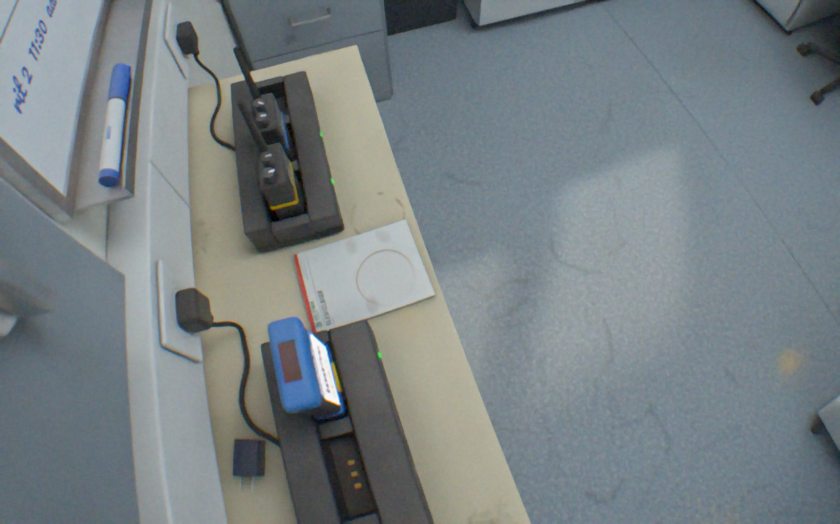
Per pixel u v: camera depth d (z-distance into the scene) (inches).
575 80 75.73
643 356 47.78
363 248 22.77
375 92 71.16
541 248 57.42
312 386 12.74
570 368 47.49
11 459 4.92
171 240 18.14
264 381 18.58
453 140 68.48
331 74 30.80
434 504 15.37
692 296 52.05
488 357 48.71
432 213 60.93
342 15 58.97
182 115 24.36
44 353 6.70
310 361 13.48
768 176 62.67
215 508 12.56
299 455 14.57
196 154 26.62
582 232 58.66
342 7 58.10
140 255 15.63
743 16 86.29
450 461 16.54
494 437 17.16
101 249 15.50
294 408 12.26
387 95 72.61
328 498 13.59
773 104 71.60
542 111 71.73
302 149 24.56
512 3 78.61
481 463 16.46
